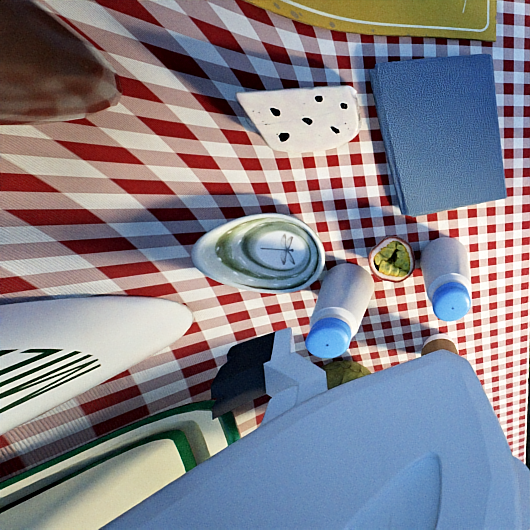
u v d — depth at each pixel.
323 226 0.329
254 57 0.267
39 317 0.287
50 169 0.275
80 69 0.230
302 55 0.273
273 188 0.300
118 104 0.266
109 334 0.288
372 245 0.354
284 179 0.301
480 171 0.343
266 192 0.299
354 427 0.096
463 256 0.356
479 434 0.102
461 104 0.314
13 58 0.218
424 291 0.396
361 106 0.302
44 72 0.223
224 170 0.286
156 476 0.357
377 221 0.347
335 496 0.086
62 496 0.337
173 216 0.291
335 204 0.326
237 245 0.299
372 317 0.385
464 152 0.331
